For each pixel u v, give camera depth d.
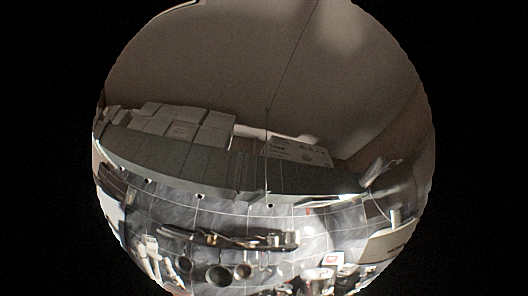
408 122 0.576
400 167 0.524
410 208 0.374
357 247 0.816
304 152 0.808
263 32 0.439
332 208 1.506
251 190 0.522
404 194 0.418
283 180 0.605
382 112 0.763
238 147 1.077
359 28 0.276
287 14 0.338
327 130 1.047
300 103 0.828
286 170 0.650
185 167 0.479
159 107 0.637
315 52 0.509
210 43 0.470
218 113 0.760
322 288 0.473
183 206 1.029
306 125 1.012
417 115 0.422
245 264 0.816
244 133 1.122
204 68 0.600
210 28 0.389
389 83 0.507
